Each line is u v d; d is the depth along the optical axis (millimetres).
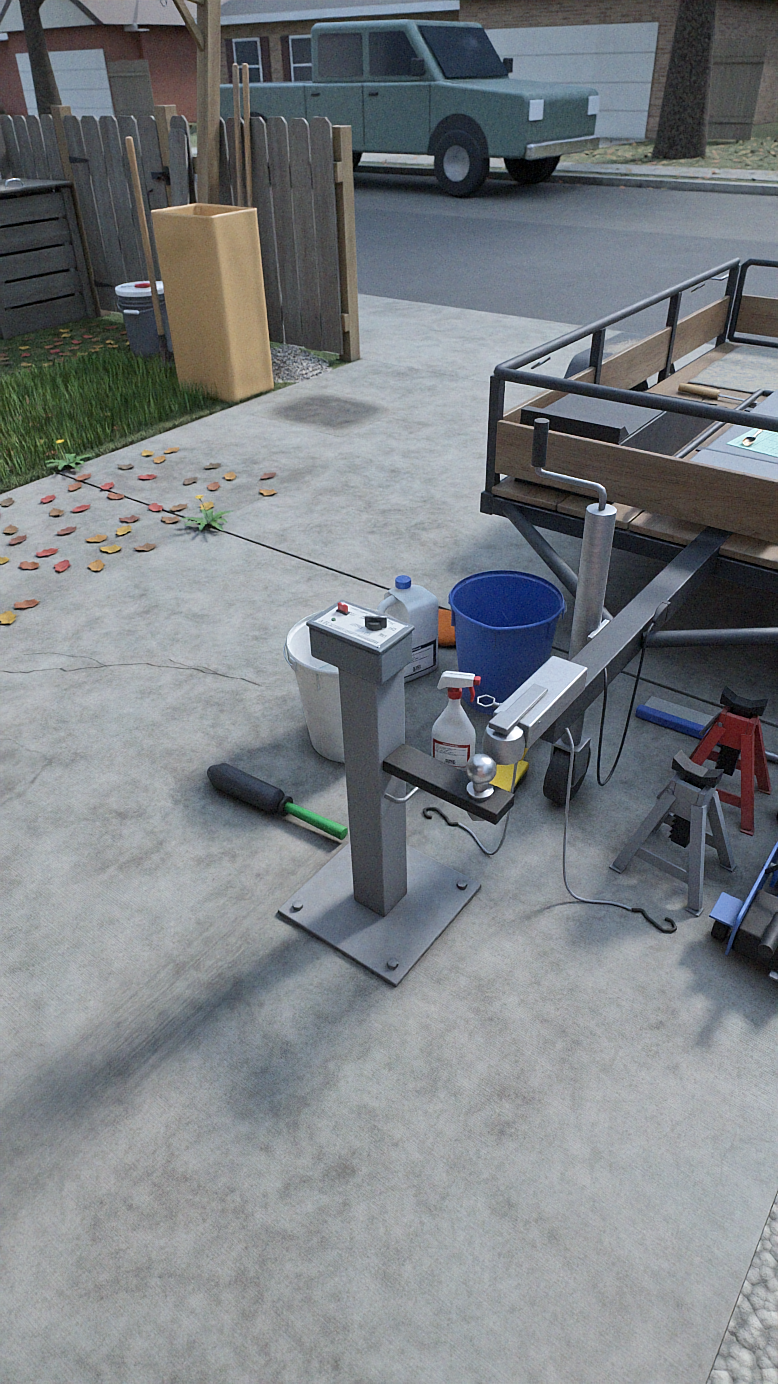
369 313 6004
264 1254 1245
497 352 5128
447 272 7171
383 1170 1338
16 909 1771
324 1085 1453
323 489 3506
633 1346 1146
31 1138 1388
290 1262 1236
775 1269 1216
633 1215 1278
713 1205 1287
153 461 3796
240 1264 1235
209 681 2420
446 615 2609
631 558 2972
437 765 1475
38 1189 1323
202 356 4386
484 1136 1378
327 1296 1201
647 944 1673
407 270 7274
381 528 3200
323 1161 1351
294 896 1771
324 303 4865
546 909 1747
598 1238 1254
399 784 1574
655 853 1864
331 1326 1172
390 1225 1274
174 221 4048
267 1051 1505
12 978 1636
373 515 3294
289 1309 1189
